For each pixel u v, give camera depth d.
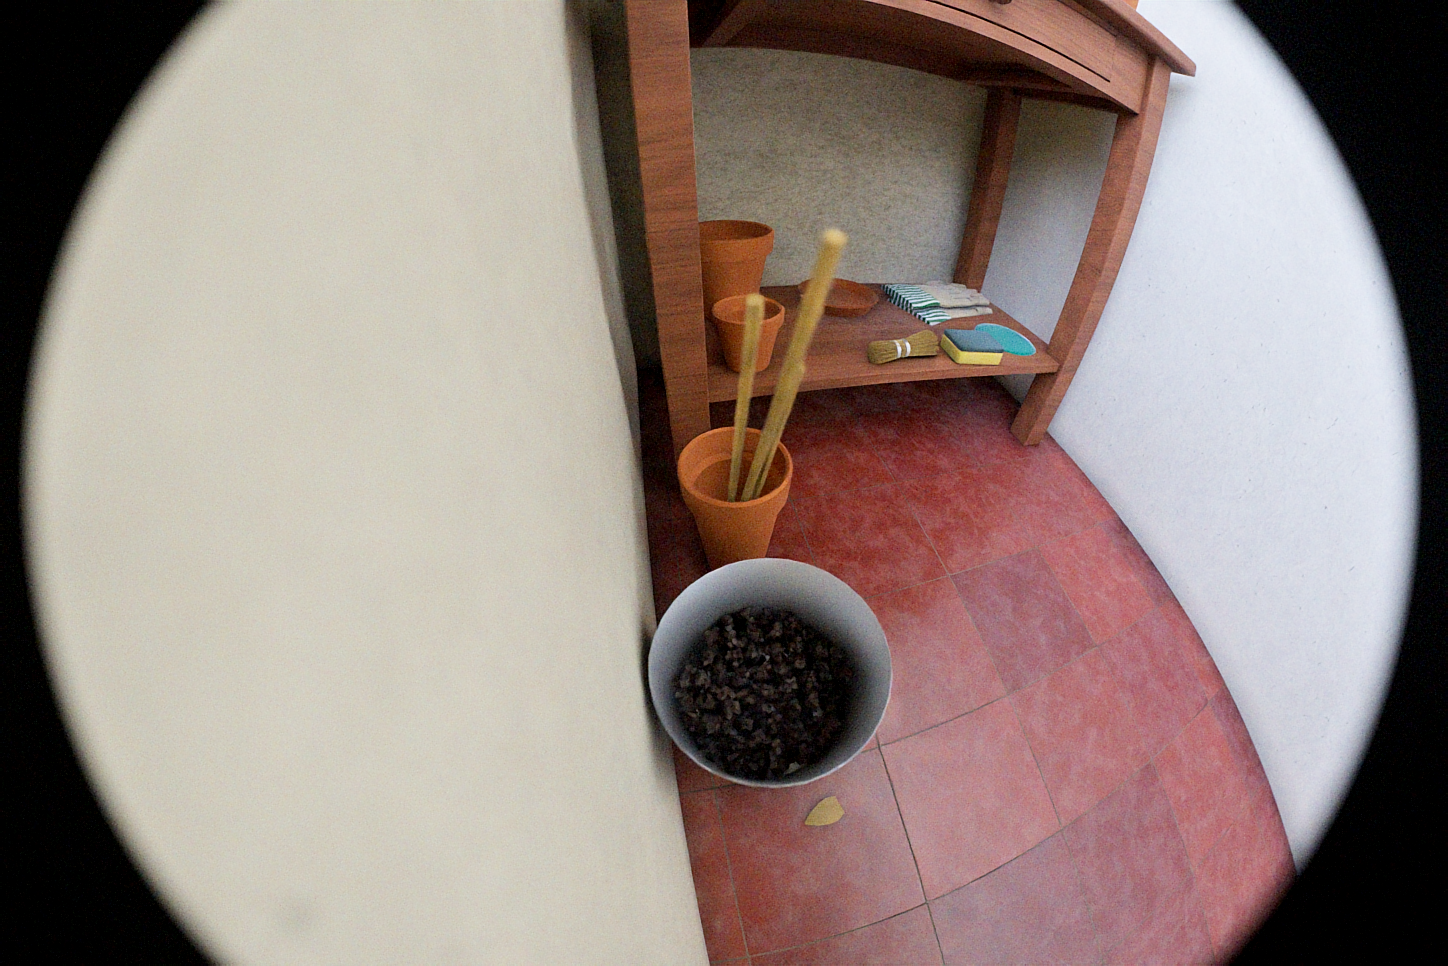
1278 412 0.267
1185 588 0.457
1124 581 0.518
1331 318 0.150
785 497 0.467
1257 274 0.251
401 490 0.072
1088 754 0.353
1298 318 0.203
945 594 0.546
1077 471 0.703
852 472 0.721
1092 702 0.399
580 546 0.219
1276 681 0.247
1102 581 0.525
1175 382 0.451
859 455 0.751
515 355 0.152
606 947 0.094
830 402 0.866
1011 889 0.266
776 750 0.361
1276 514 0.282
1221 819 0.211
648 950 0.129
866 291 0.763
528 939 0.060
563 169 0.262
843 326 0.688
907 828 0.342
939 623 0.516
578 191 0.329
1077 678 0.427
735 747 0.367
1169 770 0.297
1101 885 0.231
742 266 0.615
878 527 0.636
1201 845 0.202
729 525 0.452
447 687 0.073
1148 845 0.241
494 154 0.125
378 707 0.051
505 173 0.139
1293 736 0.186
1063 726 0.387
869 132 0.654
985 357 0.594
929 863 0.310
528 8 0.141
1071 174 0.529
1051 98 0.430
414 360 0.080
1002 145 0.589
